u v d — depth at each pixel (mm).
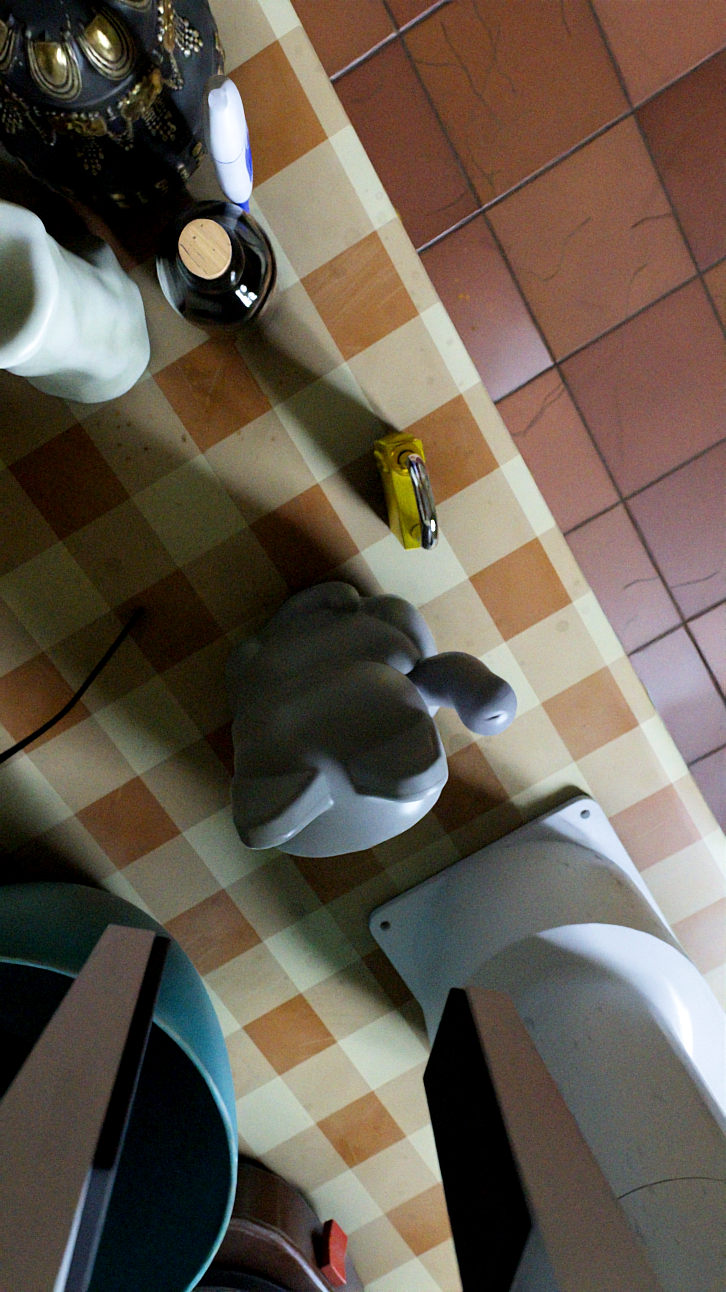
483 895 398
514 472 381
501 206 1048
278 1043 453
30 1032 433
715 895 449
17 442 361
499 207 1049
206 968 438
